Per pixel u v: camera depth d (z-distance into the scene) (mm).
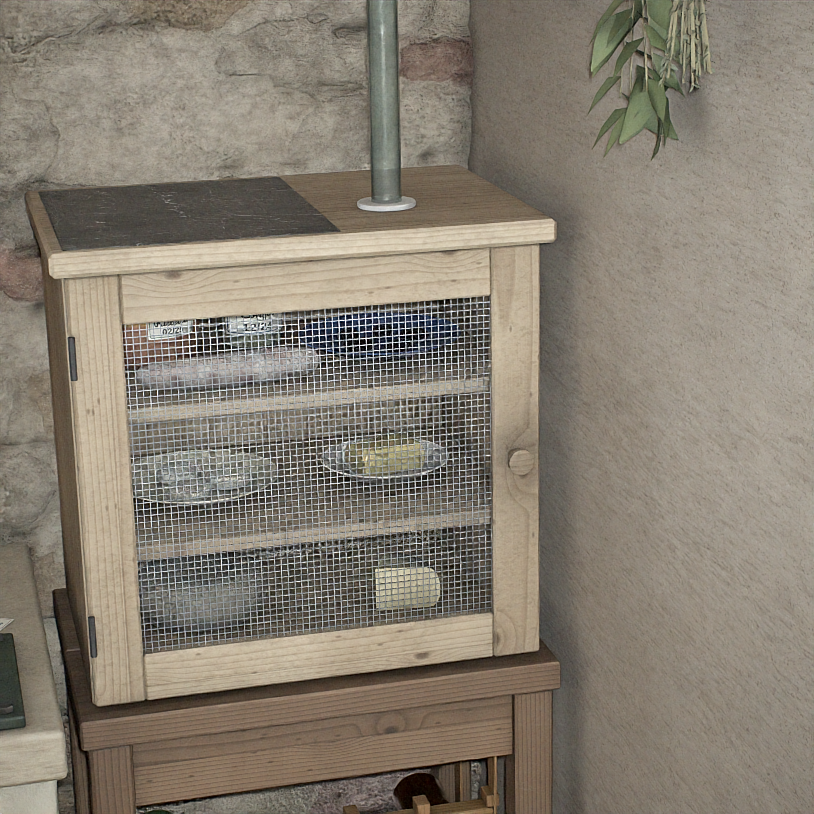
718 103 1852
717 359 1911
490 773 2582
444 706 2402
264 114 2610
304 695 2331
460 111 2669
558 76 2304
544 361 2457
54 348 2418
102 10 2508
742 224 1823
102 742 2280
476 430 2551
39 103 2526
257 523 2288
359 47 2615
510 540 2368
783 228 1737
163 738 2298
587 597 2373
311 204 2370
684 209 1958
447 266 2249
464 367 2299
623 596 2245
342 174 2571
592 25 2172
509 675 2393
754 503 1857
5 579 2519
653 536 2130
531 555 2381
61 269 2121
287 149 2634
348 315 2555
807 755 1791
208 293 2186
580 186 2261
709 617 1996
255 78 2598
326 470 2542
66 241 2177
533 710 2422
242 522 2357
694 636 2042
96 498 2219
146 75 2551
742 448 1871
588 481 2329
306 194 2436
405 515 2370
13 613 2408
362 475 2488
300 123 2624
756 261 1800
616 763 2327
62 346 2258
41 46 2515
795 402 1745
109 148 2571
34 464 2653
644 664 2197
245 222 2264
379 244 2205
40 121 2522
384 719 2386
